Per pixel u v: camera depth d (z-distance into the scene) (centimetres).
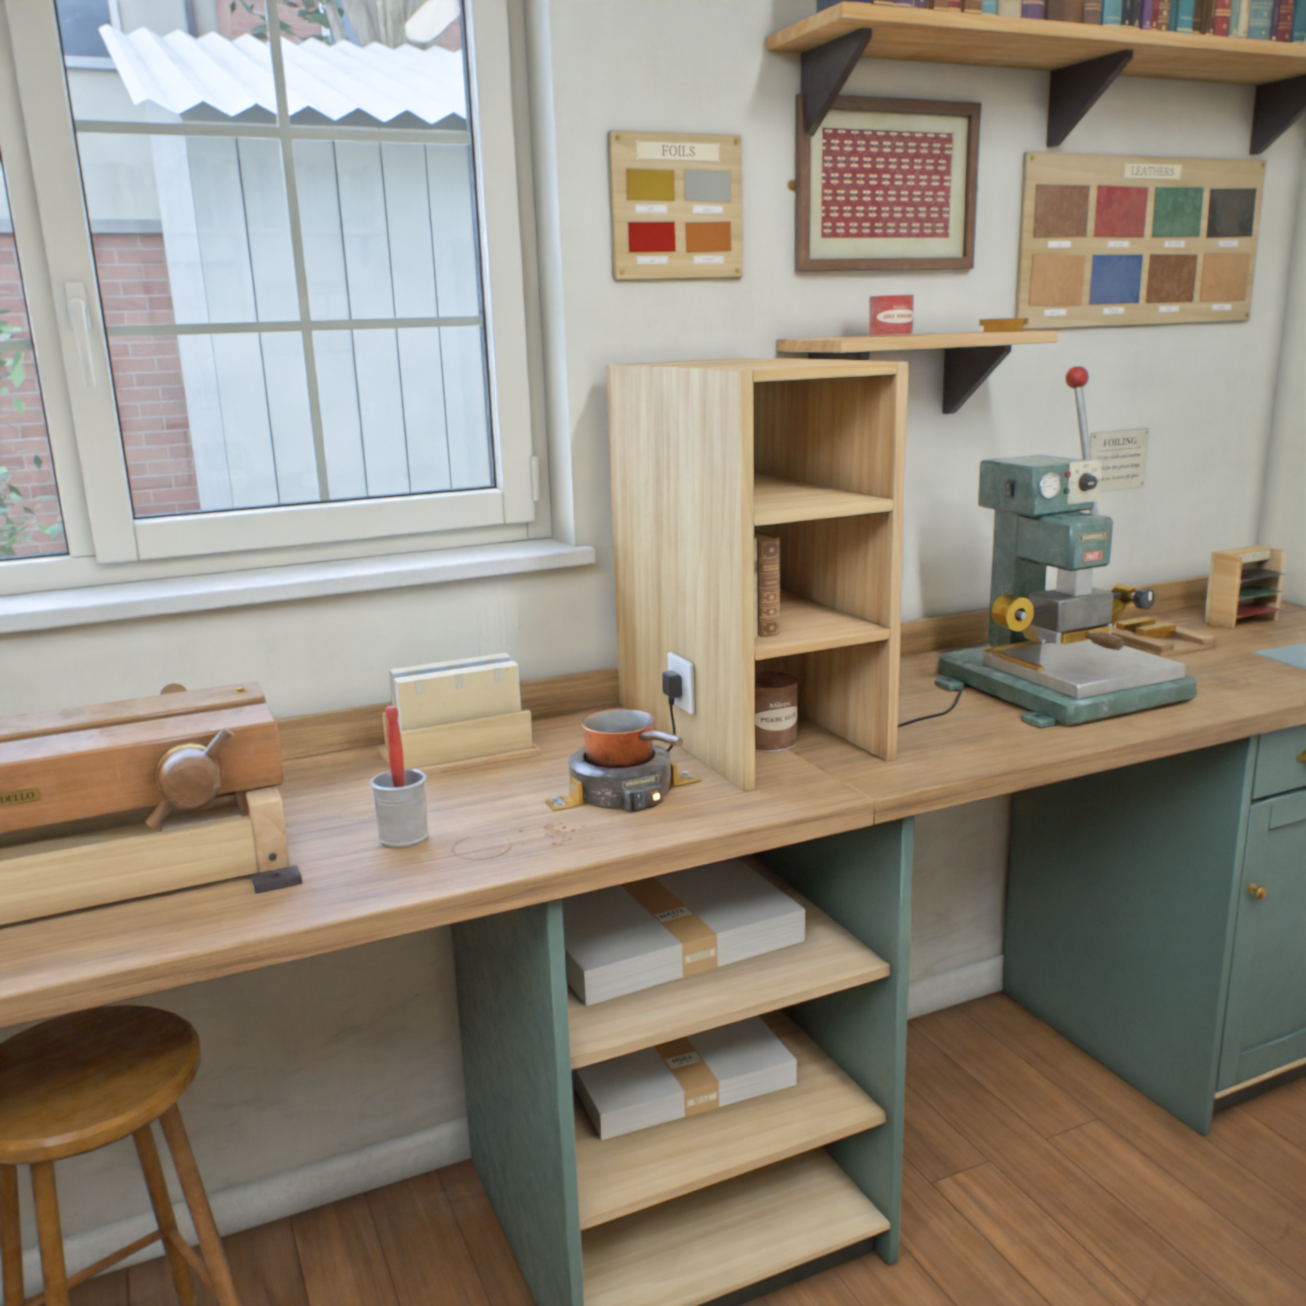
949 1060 257.2
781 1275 197.3
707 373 167.8
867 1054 198.4
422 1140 226.2
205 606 184.5
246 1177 214.5
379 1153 223.0
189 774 143.1
